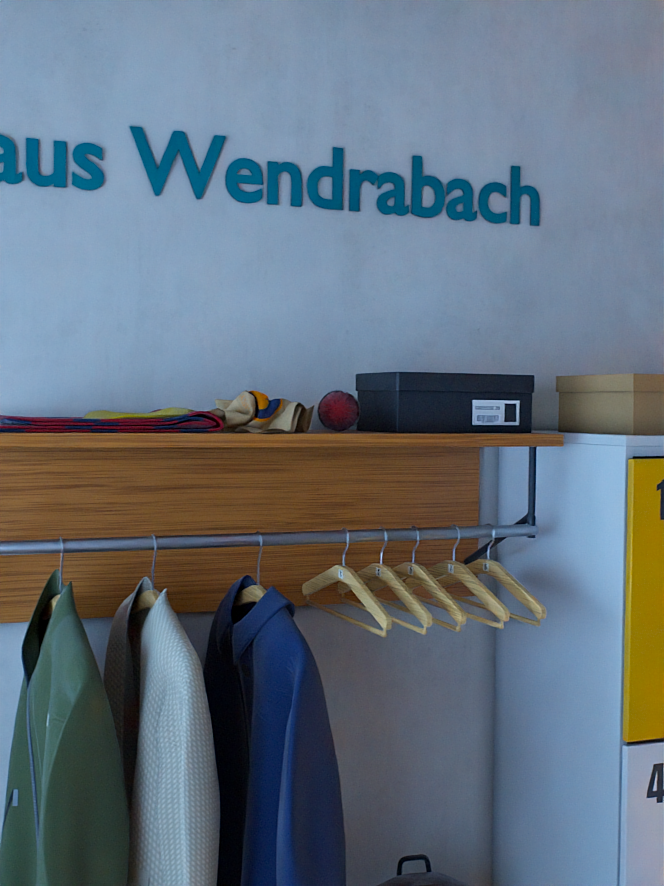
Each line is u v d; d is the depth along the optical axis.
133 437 2.038
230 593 2.288
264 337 2.505
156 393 2.419
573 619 2.451
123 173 2.377
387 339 2.615
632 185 2.851
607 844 2.344
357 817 2.628
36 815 2.030
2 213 2.290
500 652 2.725
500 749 2.725
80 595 2.352
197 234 2.441
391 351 2.620
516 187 2.721
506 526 2.403
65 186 2.329
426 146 2.635
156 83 2.397
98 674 1.878
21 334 2.312
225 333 2.471
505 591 2.703
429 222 2.645
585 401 2.495
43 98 2.312
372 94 2.580
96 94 2.351
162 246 2.413
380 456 2.594
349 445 2.194
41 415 2.332
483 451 2.718
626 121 2.838
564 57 2.765
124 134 2.375
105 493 2.364
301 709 1.949
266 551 2.500
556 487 2.509
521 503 2.639
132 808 1.970
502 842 2.718
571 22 2.769
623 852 2.302
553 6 2.748
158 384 2.420
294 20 2.505
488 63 2.688
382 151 2.594
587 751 2.406
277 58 2.494
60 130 2.327
